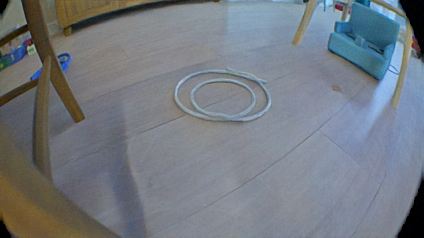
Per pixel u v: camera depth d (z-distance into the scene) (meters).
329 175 0.297
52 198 0.079
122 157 0.339
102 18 1.379
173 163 0.332
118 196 0.279
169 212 0.264
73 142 0.362
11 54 0.819
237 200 0.278
